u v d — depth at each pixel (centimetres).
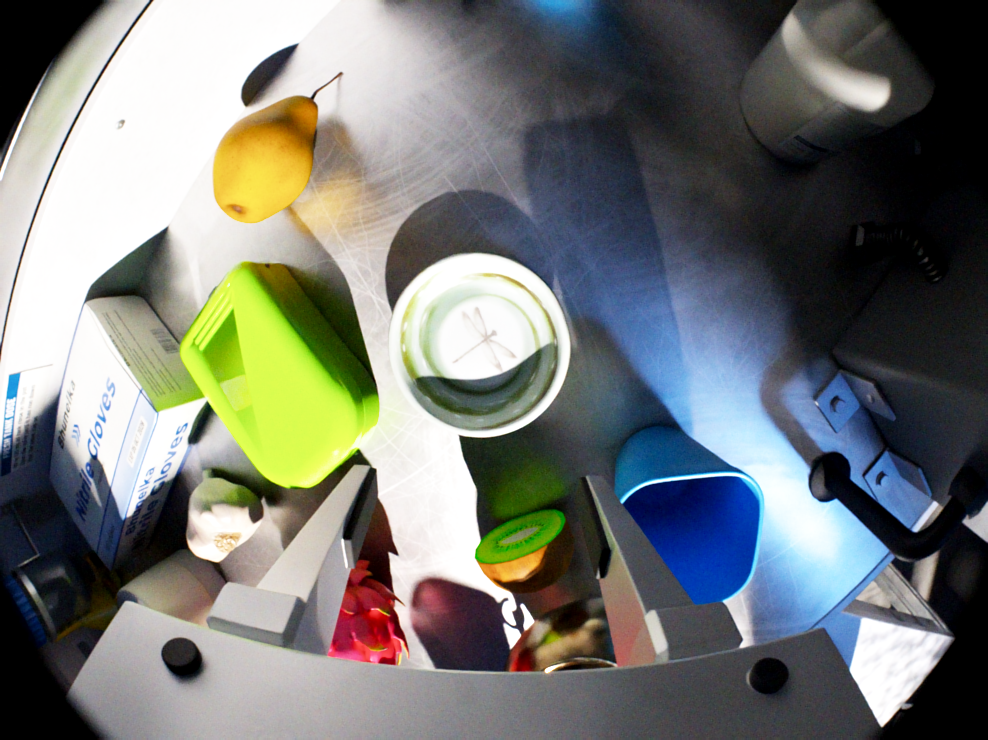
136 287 32.1
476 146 26.0
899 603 49.8
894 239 18.1
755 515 17.1
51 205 18.2
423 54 25.5
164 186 27.1
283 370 25.4
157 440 27.1
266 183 23.3
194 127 25.3
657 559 9.2
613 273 25.9
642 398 26.7
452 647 31.8
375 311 28.6
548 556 23.8
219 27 19.8
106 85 16.0
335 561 9.4
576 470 28.0
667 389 26.4
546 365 26.0
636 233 25.3
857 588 25.6
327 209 28.1
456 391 27.5
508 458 28.6
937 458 16.6
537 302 25.5
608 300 26.2
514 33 24.3
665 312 25.7
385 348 28.8
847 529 25.3
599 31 23.4
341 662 5.3
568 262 26.2
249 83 26.3
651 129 24.1
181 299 31.2
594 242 25.8
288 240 28.9
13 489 27.8
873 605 41.1
